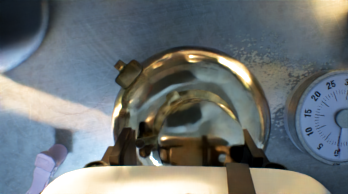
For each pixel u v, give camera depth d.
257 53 0.249
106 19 0.241
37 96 0.244
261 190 0.094
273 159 0.258
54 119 0.246
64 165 0.250
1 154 0.246
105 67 0.244
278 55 0.250
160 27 0.243
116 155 0.140
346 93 0.231
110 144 0.250
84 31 0.241
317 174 0.261
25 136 0.246
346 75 0.230
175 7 0.243
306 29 0.249
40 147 0.247
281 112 0.255
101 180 0.098
